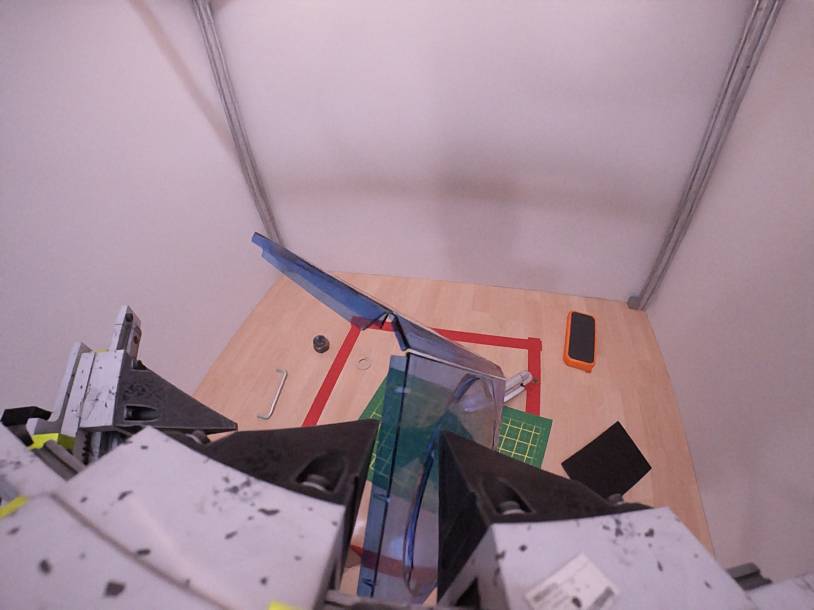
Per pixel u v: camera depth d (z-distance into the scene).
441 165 0.575
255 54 0.455
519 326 0.647
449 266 0.764
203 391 0.597
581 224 0.556
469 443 0.084
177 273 0.533
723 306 0.312
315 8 0.368
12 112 0.164
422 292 0.779
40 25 0.155
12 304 0.206
